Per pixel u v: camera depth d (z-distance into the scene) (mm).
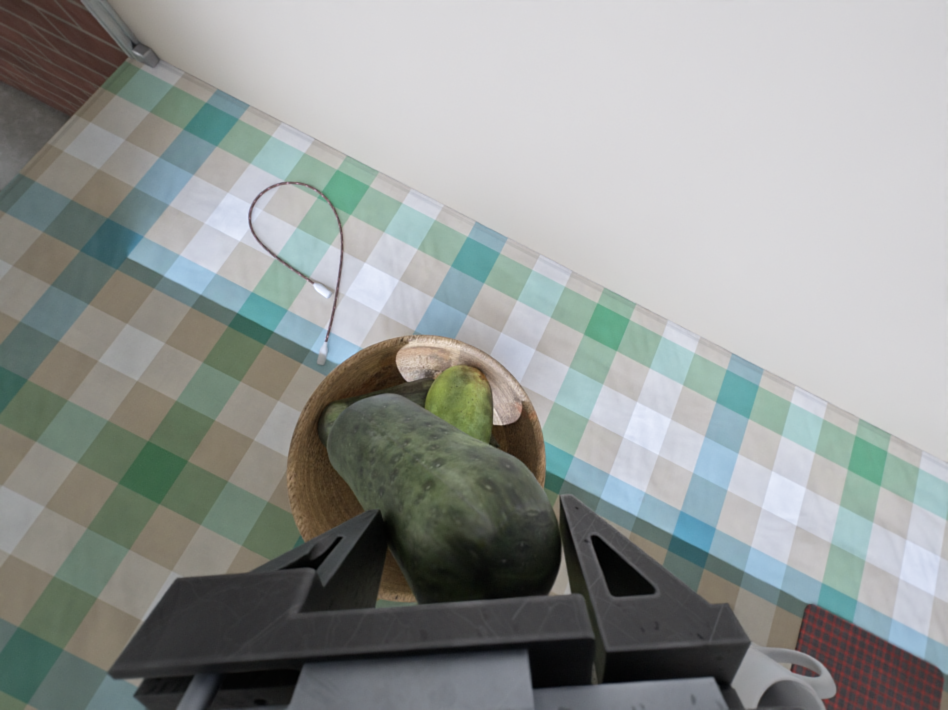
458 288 498
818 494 495
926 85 193
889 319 341
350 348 466
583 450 473
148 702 68
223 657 62
